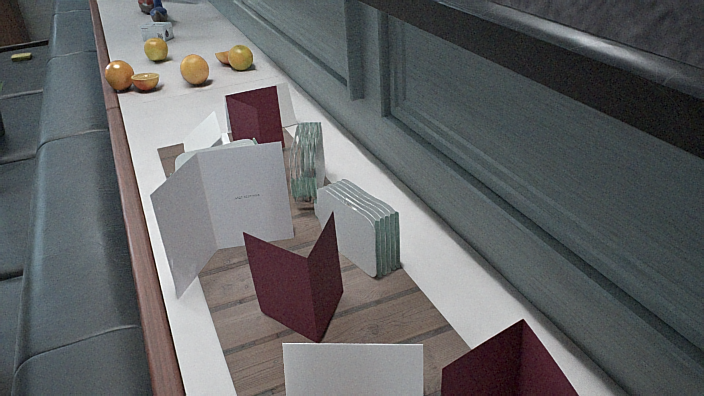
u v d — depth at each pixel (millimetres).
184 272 875
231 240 965
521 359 610
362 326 794
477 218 900
